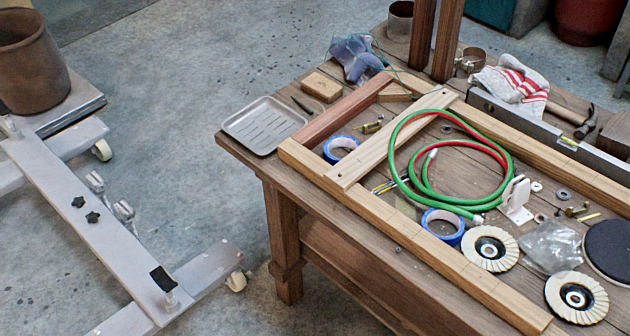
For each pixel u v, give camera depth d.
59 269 2.301
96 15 3.427
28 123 2.728
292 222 1.869
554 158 1.535
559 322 1.282
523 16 3.103
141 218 2.455
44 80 2.666
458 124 1.645
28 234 2.415
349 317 2.135
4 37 2.777
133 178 2.602
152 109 2.898
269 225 1.893
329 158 1.571
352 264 1.981
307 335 2.093
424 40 1.767
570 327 1.274
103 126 2.598
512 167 1.539
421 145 1.640
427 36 1.771
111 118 2.860
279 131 1.686
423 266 1.380
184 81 3.034
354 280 1.945
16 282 2.268
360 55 1.816
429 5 1.688
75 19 3.404
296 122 1.708
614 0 2.918
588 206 1.463
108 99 2.952
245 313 2.155
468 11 3.301
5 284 2.263
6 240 2.398
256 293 2.208
